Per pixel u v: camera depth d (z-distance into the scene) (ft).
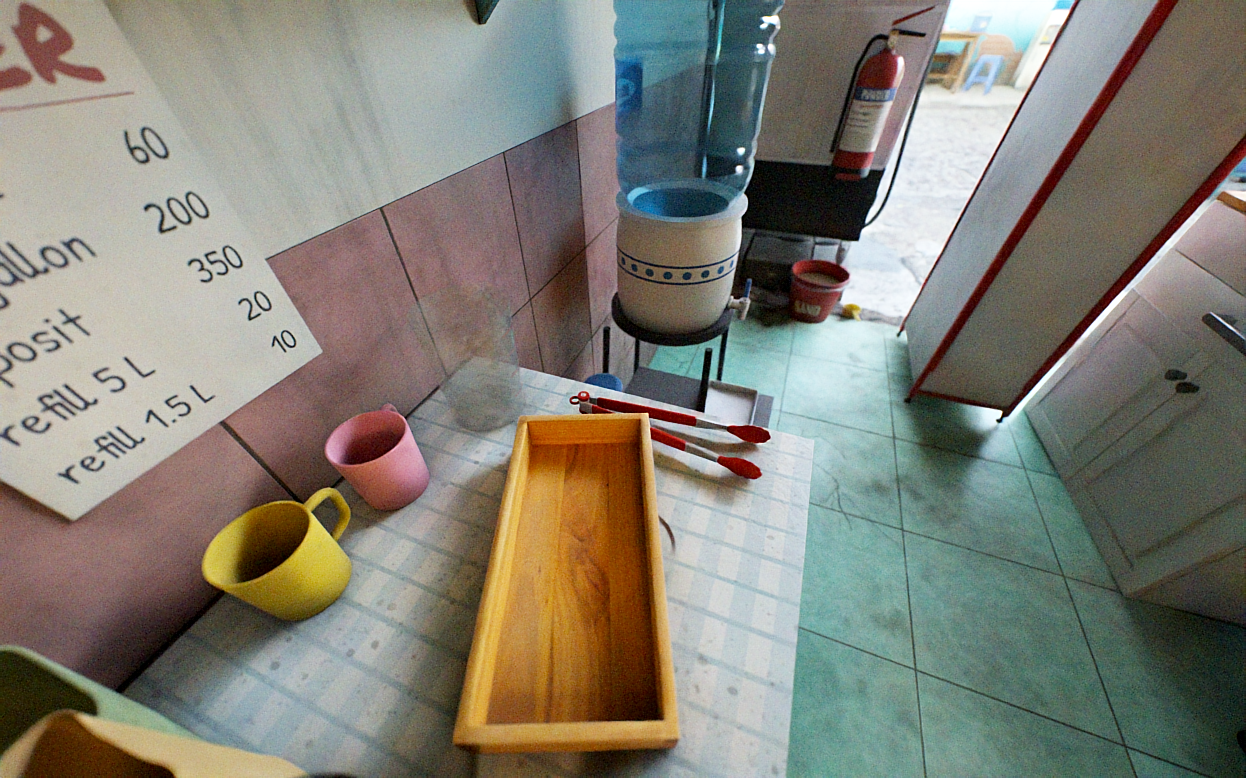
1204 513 3.222
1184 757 2.913
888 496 4.456
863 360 6.117
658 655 1.039
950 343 4.794
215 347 1.159
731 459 1.573
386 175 1.522
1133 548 3.680
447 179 1.791
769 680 1.132
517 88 2.051
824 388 5.692
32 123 0.801
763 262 7.334
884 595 3.724
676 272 2.800
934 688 3.221
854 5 4.973
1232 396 3.200
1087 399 4.448
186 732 0.987
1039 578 3.814
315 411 1.497
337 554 1.285
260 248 1.213
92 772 0.694
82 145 0.862
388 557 1.397
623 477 1.573
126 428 1.031
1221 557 3.125
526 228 2.416
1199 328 3.528
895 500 4.420
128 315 0.986
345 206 1.412
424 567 1.370
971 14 22.359
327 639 1.219
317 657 1.186
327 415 1.544
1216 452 3.227
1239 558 3.080
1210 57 2.931
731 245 2.816
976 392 5.071
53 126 0.824
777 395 5.604
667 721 0.931
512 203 2.248
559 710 1.060
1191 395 3.478
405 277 1.715
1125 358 4.121
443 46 1.609
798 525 1.461
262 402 1.324
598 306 3.733
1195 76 3.005
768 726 1.060
